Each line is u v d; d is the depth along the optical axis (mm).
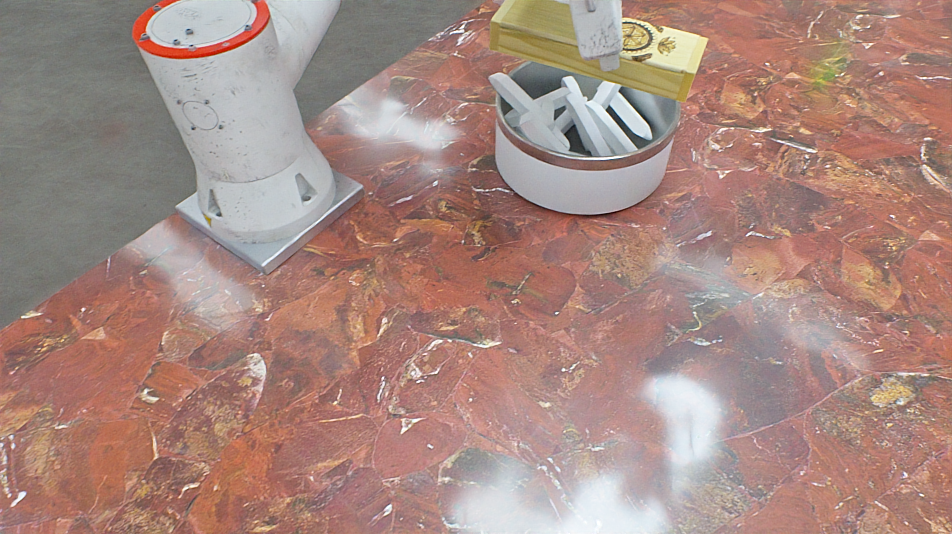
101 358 589
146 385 569
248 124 567
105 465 521
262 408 551
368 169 756
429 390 559
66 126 2120
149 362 585
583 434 529
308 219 664
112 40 2480
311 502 497
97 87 2267
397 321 609
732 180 729
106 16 2607
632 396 551
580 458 515
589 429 532
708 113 812
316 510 493
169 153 2014
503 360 578
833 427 528
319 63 2338
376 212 708
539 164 661
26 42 2484
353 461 518
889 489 493
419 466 514
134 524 489
